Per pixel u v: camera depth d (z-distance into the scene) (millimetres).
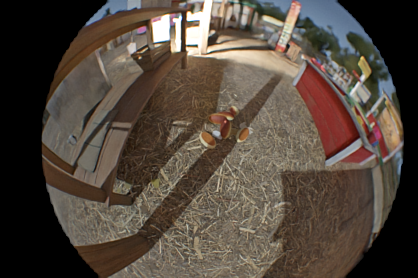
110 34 247
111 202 317
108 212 400
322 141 954
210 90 1050
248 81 1241
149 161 651
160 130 770
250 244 486
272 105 1080
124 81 671
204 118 869
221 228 528
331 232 478
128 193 519
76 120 440
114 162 372
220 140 798
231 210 588
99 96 624
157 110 856
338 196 670
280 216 586
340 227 484
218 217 560
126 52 1912
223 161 728
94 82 475
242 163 739
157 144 716
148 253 352
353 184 752
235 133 828
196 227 513
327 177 765
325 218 563
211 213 566
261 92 1164
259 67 1560
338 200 648
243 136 785
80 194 134
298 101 1251
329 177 763
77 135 557
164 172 637
